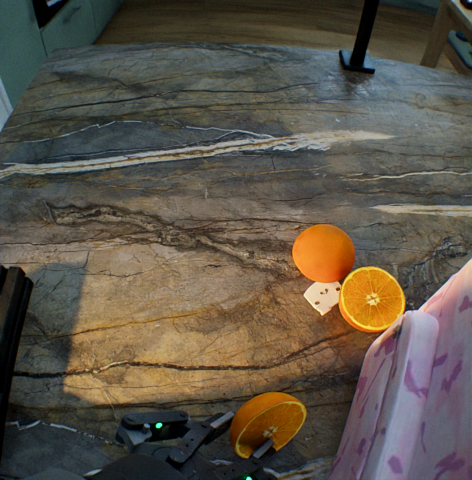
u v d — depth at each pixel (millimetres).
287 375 374
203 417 347
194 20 2369
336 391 365
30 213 467
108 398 350
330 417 350
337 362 382
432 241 470
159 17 2395
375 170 532
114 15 2430
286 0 2632
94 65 656
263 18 2419
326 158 539
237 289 425
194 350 385
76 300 406
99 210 474
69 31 1711
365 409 275
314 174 521
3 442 308
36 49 1439
